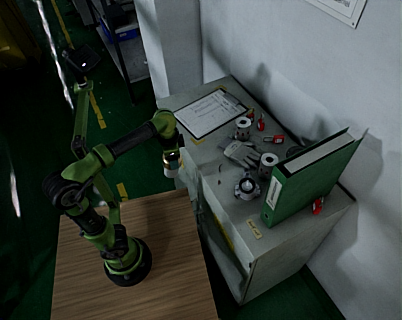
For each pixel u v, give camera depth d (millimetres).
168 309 954
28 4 4379
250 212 1012
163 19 1550
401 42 686
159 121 753
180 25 1623
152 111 2728
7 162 2374
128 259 915
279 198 806
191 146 1219
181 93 1450
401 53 696
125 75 2495
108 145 680
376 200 958
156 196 1235
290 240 990
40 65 3290
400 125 773
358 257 1169
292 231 963
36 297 1701
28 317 1634
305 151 796
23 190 2191
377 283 1123
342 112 943
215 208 1154
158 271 1033
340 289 1400
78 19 4008
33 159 2387
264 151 1190
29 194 2166
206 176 1117
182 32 1660
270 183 818
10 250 1890
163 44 1656
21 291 1725
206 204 1289
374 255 1074
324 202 1029
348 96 895
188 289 992
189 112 1350
